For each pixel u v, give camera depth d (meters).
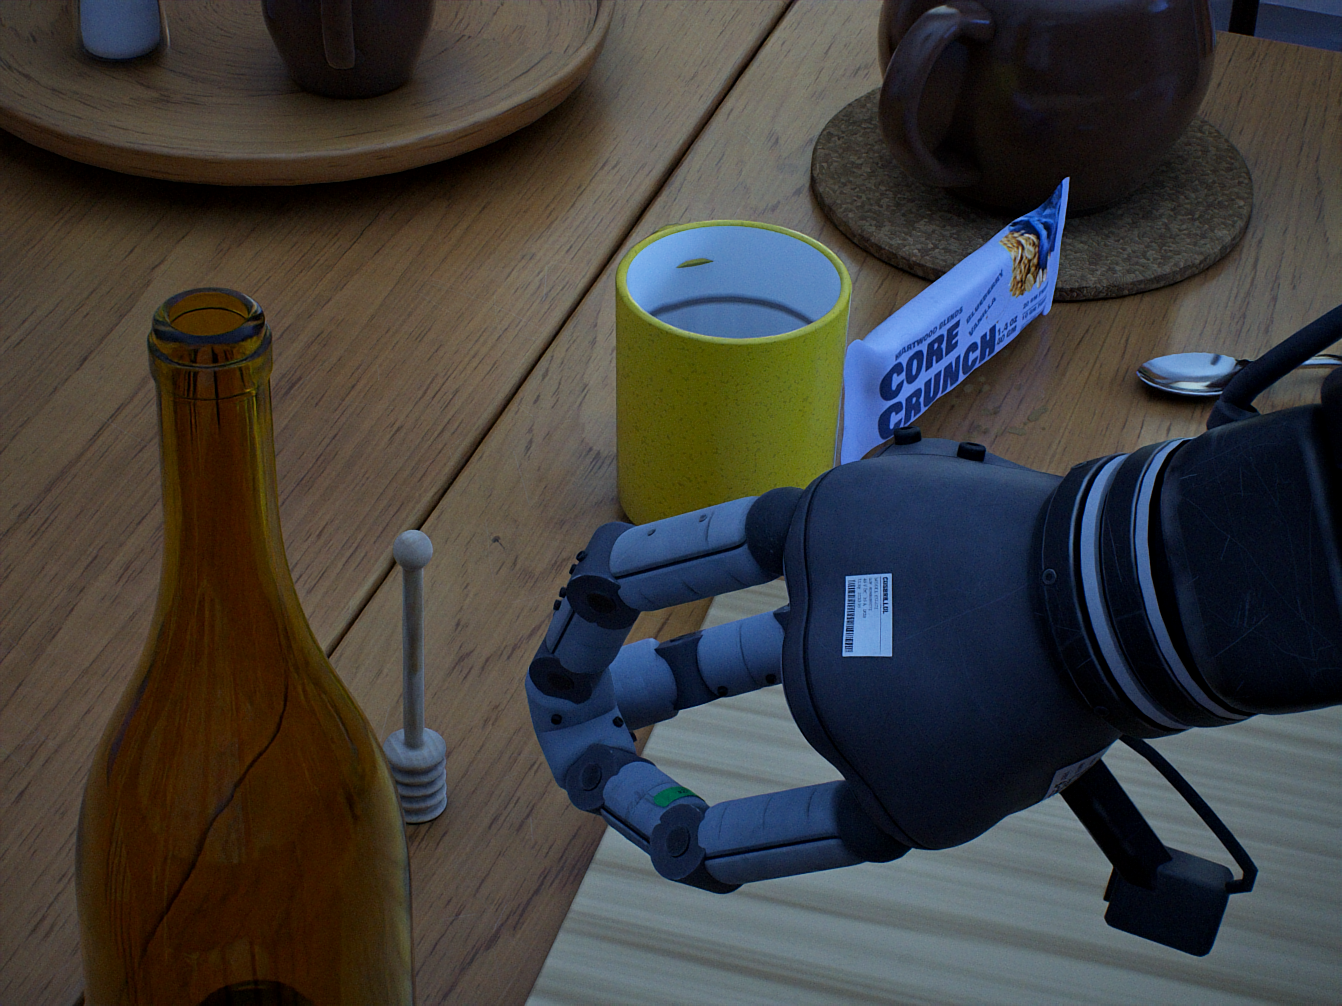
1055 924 1.016
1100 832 0.727
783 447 1.149
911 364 1.214
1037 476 0.688
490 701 1.107
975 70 1.305
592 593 0.726
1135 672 0.651
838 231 1.368
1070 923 1.017
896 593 0.672
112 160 1.348
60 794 1.062
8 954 1.001
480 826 1.055
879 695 0.670
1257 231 1.378
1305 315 1.324
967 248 1.341
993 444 1.242
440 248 1.348
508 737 1.092
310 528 1.186
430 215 1.370
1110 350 1.299
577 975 0.992
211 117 1.372
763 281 1.193
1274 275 1.349
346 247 1.347
